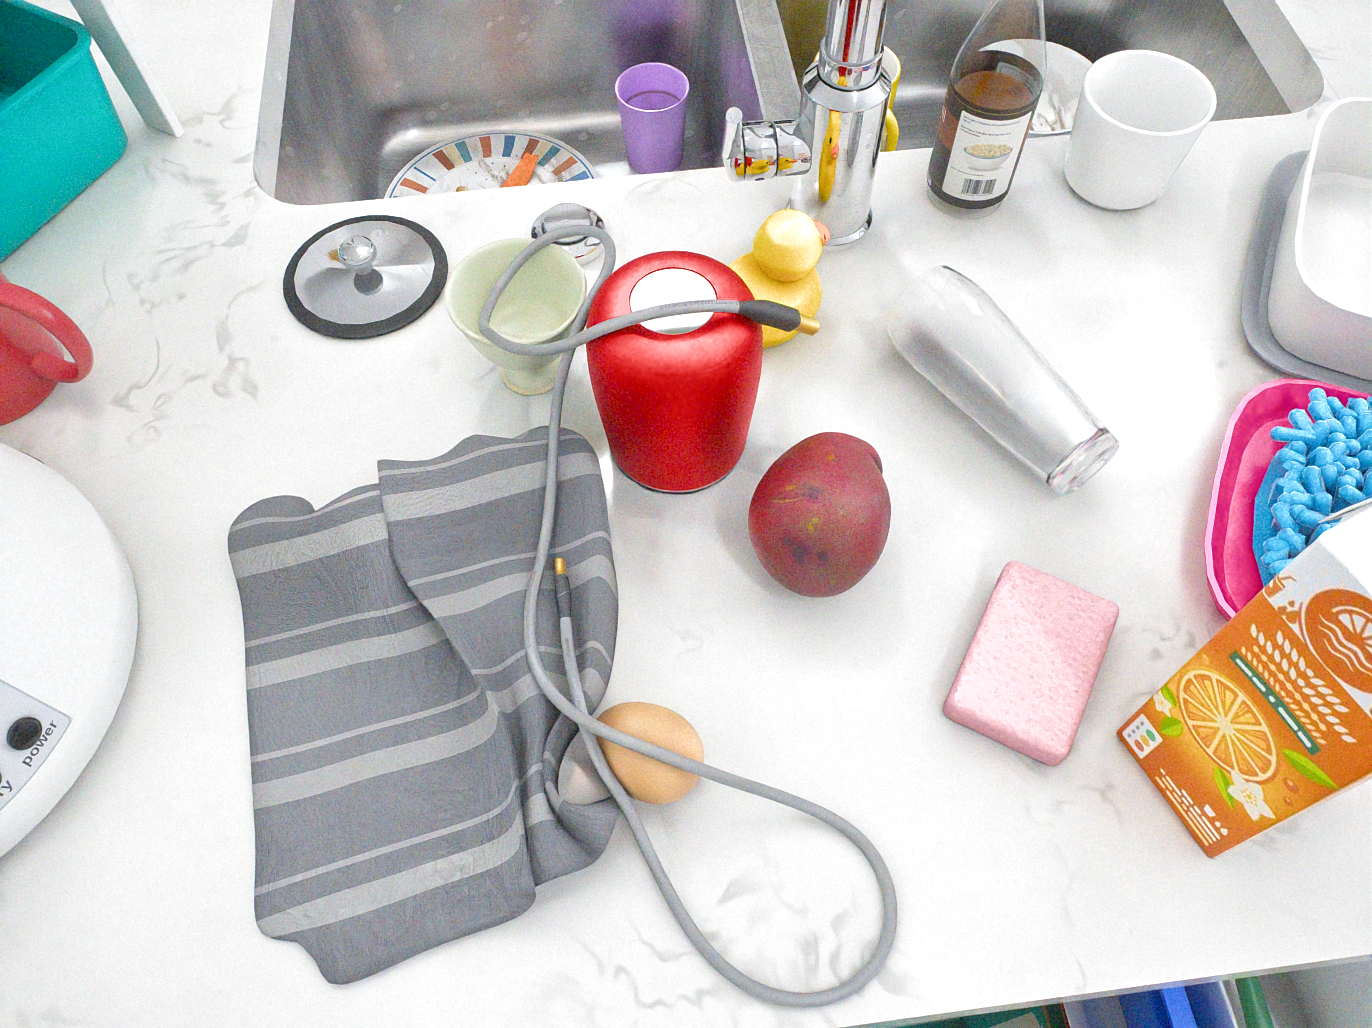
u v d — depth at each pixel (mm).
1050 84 1081
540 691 498
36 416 620
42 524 495
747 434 586
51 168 680
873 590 558
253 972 466
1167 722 471
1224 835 467
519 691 506
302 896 477
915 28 1069
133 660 542
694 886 483
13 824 478
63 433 614
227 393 627
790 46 1066
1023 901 478
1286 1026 754
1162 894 479
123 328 653
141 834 497
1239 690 415
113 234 694
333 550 535
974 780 506
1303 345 617
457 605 535
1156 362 632
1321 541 347
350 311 650
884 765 510
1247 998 727
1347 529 349
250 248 686
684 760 467
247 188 714
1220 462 575
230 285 670
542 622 523
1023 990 460
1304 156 709
